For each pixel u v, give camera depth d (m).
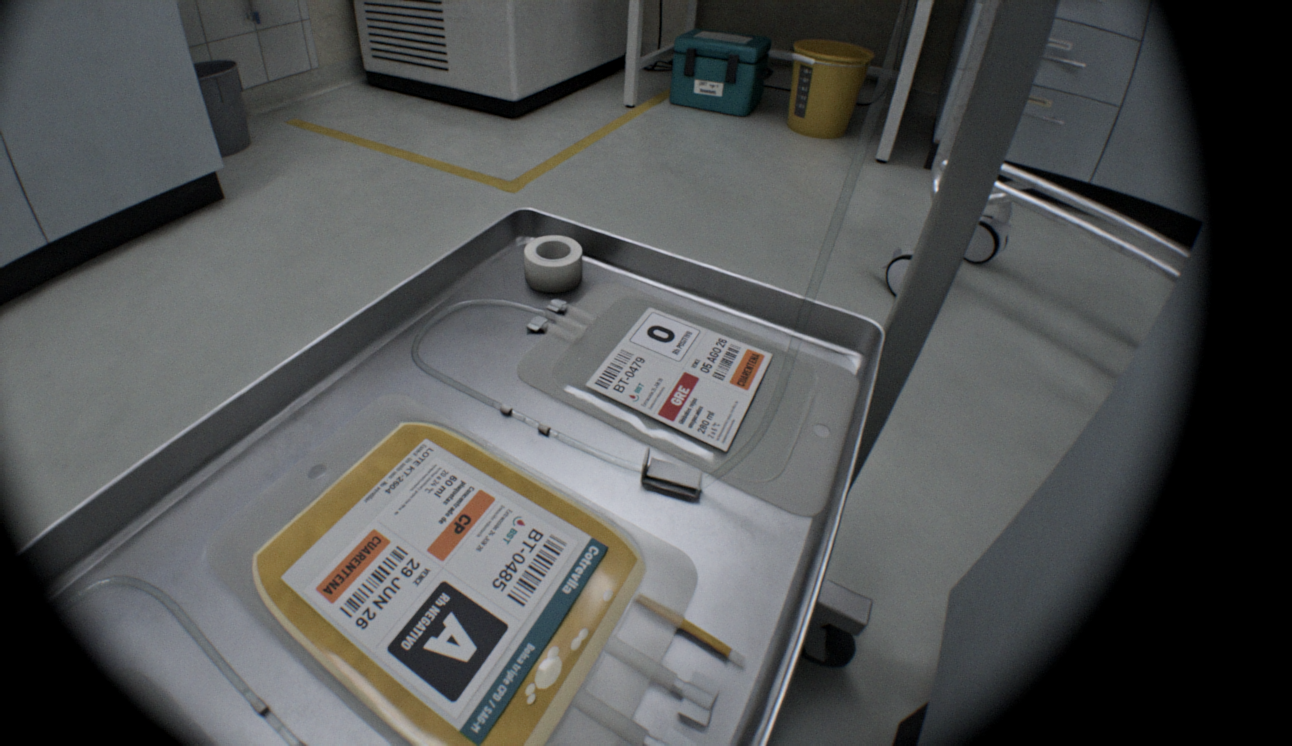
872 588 0.635
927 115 2.136
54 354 0.944
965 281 1.187
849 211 1.453
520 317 0.388
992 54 0.249
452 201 1.474
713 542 0.252
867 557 0.670
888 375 0.360
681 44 2.042
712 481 0.280
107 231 1.236
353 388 0.330
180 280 1.157
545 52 2.009
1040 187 1.008
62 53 0.992
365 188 1.534
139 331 1.013
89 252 1.211
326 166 1.658
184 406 0.862
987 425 0.845
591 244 0.443
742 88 2.005
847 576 0.650
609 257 0.439
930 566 0.653
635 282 0.425
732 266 1.229
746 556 0.246
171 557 0.234
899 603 0.616
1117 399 0.342
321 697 0.191
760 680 0.200
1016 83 0.248
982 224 1.199
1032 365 0.958
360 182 1.566
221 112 1.652
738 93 2.021
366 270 1.200
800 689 0.543
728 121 2.024
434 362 0.350
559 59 2.098
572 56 2.168
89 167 1.109
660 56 2.215
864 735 0.496
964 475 0.767
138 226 1.300
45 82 0.980
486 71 1.952
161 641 0.200
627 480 0.281
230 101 1.667
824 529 0.248
